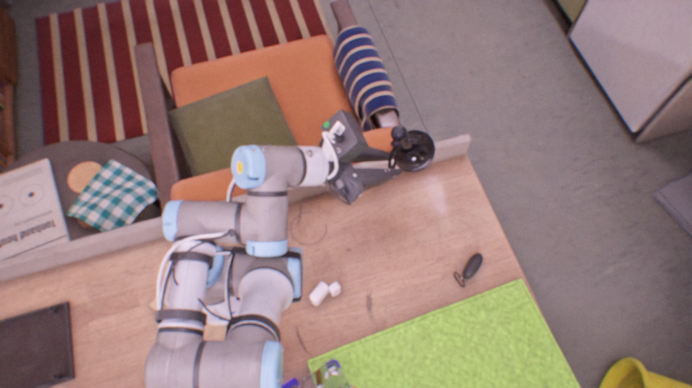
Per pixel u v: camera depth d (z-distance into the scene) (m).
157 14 2.489
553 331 1.849
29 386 0.997
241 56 1.790
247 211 0.774
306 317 1.062
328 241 1.135
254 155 0.746
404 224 1.155
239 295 0.873
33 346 1.030
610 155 2.173
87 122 2.213
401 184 1.199
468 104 2.281
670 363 1.804
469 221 1.159
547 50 2.421
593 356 1.812
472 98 2.295
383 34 2.454
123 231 1.076
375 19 2.496
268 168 0.756
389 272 1.105
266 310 0.783
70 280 1.091
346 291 1.086
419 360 1.022
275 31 2.449
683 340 1.839
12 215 1.447
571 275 1.941
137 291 1.082
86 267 1.104
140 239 1.112
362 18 2.498
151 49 1.686
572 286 1.922
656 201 2.080
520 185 2.106
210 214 0.771
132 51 2.387
